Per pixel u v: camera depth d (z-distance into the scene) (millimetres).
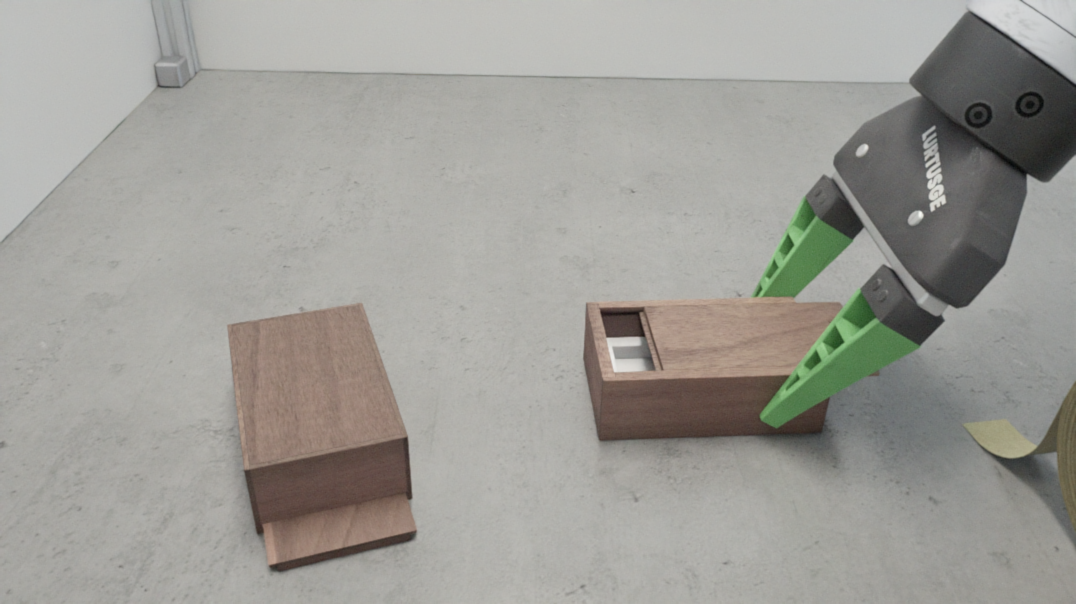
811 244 394
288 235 507
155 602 302
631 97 691
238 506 338
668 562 319
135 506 337
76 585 307
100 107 603
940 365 417
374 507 332
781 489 350
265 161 586
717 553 323
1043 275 484
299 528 323
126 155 590
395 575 312
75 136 571
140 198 540
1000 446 370
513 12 698
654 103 681
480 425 377
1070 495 327
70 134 565
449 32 707
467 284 467
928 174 328
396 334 430
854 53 713
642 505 341
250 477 312
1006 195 311
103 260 481
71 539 323
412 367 409
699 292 465
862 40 708
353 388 347
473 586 309
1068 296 467
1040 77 301
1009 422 385
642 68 721
